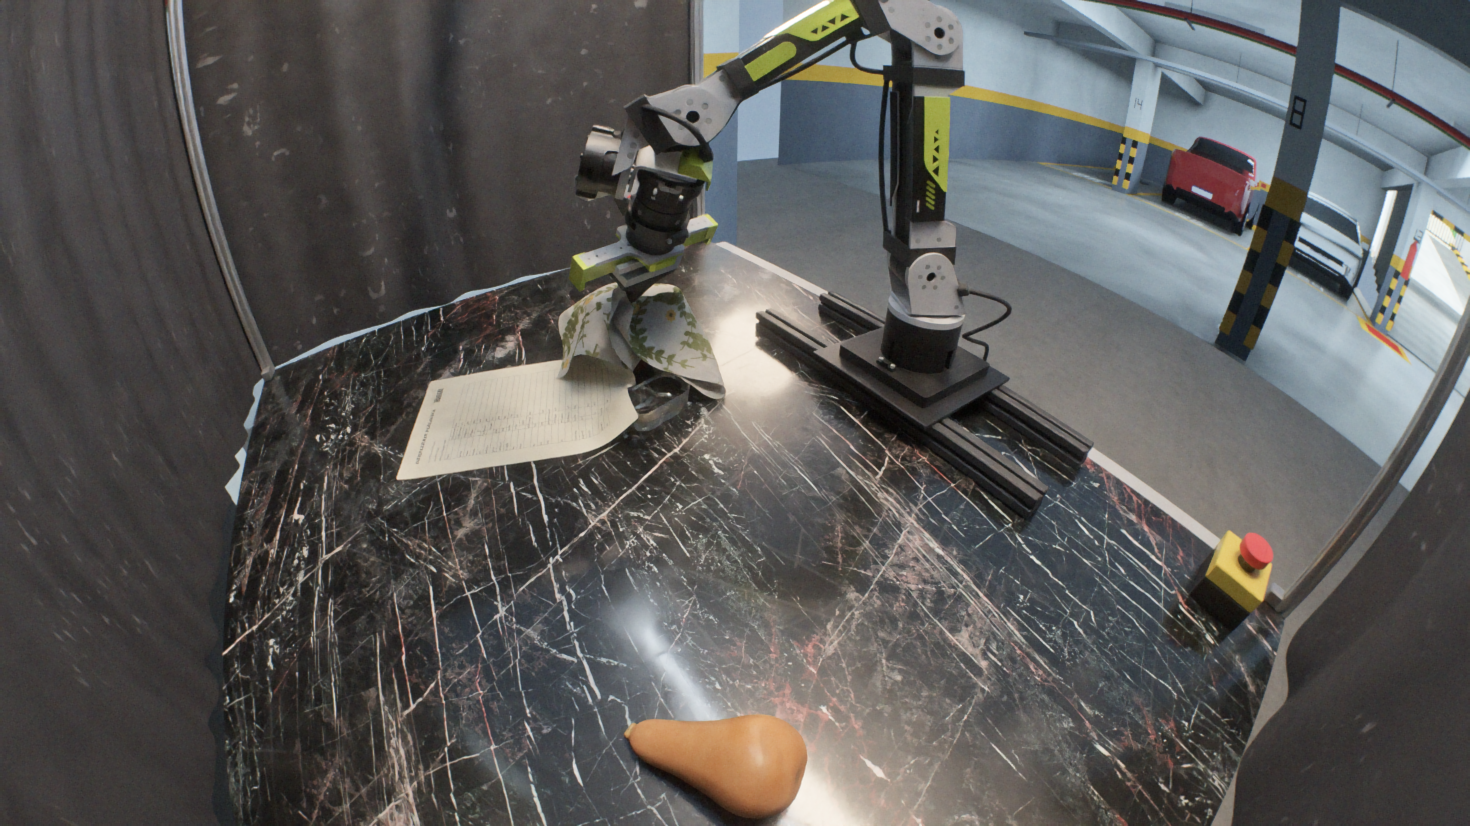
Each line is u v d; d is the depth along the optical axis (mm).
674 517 501
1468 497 123
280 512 476
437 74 673
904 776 307
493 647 382
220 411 519
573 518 497
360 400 652
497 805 282
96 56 178
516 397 654
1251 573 350
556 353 741
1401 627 142
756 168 5393
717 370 671
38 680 97
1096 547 460
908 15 369
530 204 899
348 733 302
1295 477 1567
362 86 604
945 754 317
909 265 538
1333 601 279
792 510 510
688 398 654
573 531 484
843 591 436
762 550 471
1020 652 378
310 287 734
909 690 361
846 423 618
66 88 139
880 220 3874
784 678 373
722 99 416
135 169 309
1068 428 566
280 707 304
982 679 363
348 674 343
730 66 393
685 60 896
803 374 699
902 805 291
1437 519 158
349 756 288
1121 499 512
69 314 202
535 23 704
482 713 336
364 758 290
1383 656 148
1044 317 2618
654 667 379
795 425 614
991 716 337
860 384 622
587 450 573
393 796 272
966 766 308
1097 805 266
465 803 279
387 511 491
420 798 275
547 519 495
